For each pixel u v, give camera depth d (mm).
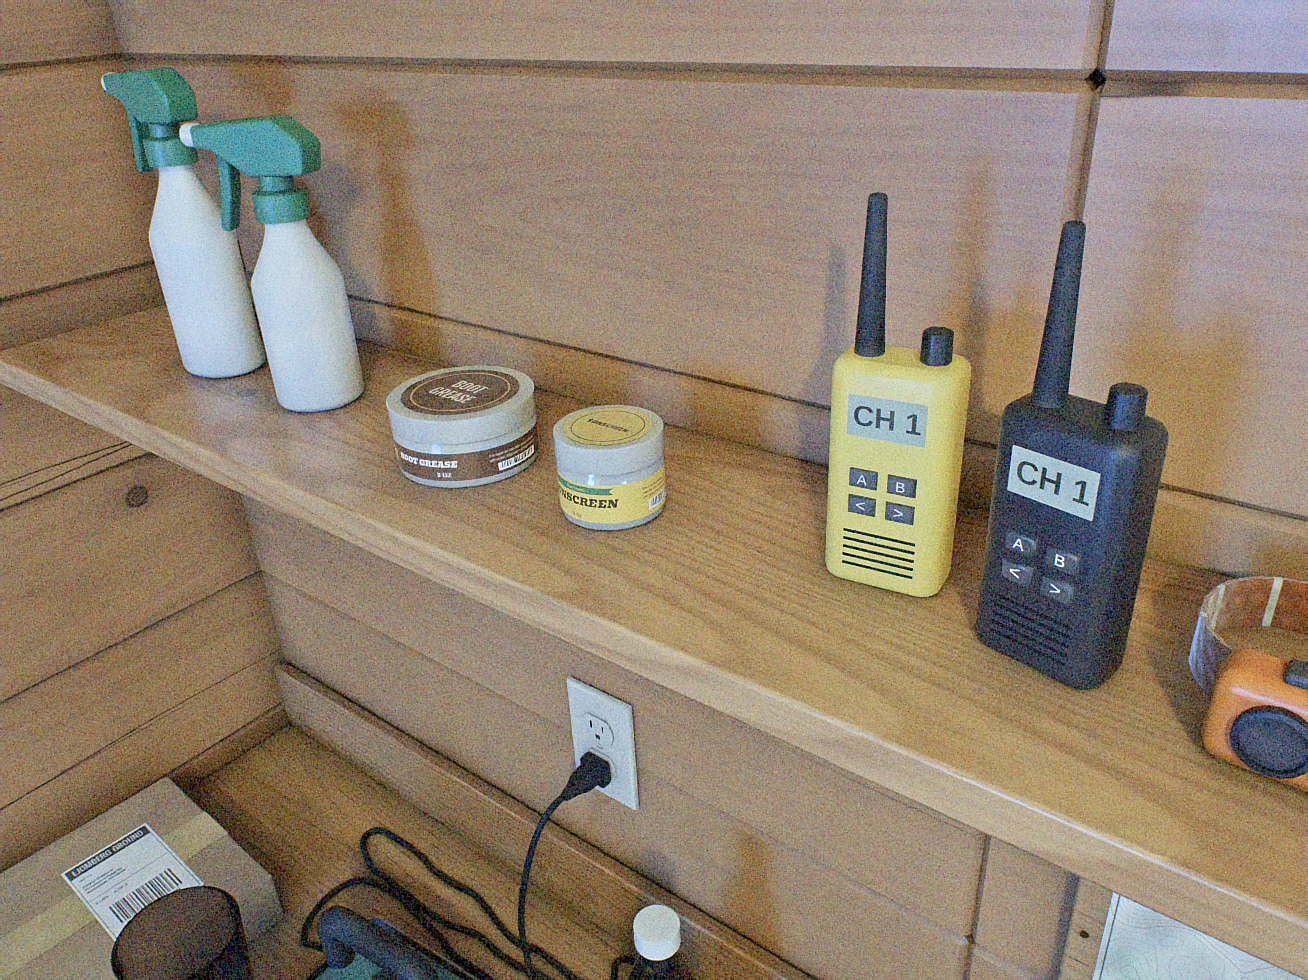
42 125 886
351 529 592
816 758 718
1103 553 382
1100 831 350
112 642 1057
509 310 733
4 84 856
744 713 439
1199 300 448
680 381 659
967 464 551
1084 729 395
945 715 406
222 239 752
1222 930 333
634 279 648
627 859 930
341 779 1175
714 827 827
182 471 1072
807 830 755
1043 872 631
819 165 536
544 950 957
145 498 1046
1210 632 399
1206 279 443
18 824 1027
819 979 819
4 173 872
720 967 870
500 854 1045
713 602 485
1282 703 350
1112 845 347
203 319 767
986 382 526
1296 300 425
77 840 1030
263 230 893
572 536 548
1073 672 409
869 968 774
